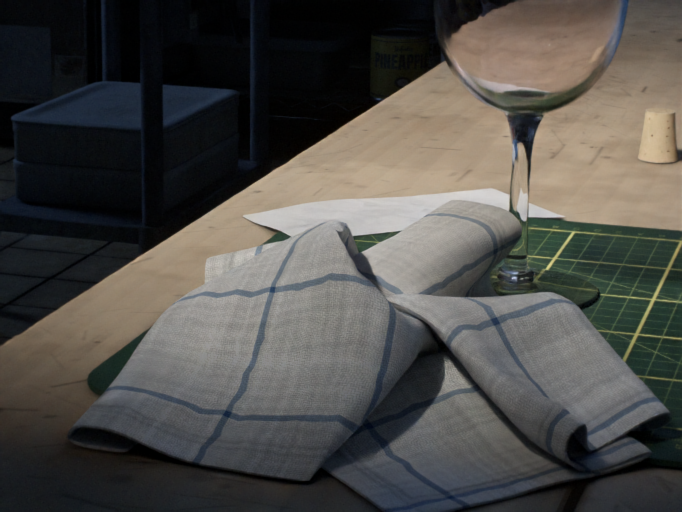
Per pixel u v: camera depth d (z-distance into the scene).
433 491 0.570
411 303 0.626
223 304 0.639
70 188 3.677
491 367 0.599
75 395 0.653
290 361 0.611
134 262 0.823
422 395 0.617
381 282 0.670
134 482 0.577
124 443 0.603
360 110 5.620
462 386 0.622
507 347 0.620
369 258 0.683
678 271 0.810
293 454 0.582
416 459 0.592
